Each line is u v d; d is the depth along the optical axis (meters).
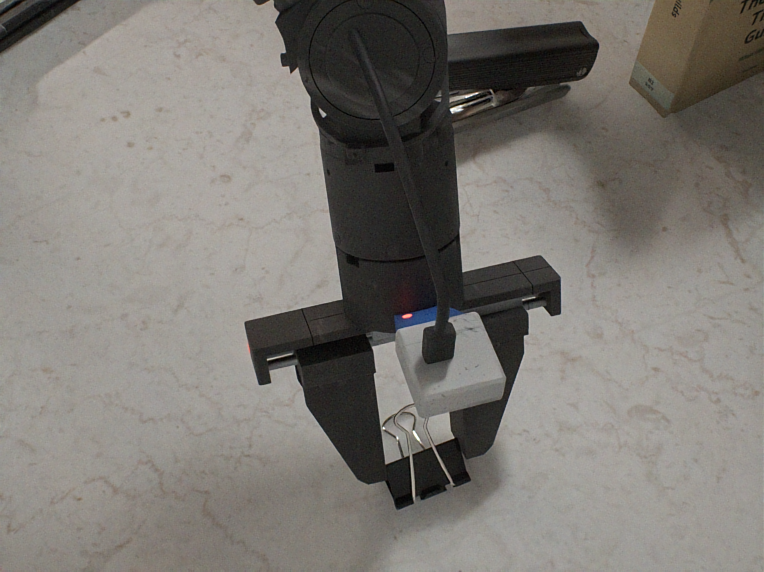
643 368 0.560
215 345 0.561
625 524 0.509
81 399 0.541
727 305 0.585
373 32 0.369
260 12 0.715
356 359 0.452
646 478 0.523
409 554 0.498
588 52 0.644
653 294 0.588
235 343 0.562
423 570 0.493
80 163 0.633
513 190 0.629
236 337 0.565
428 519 0.508
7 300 0.574
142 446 0.526
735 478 0.525
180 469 0.520
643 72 0.662
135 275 0.586
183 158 0.637
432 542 0.501
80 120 0.653
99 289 0.580
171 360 0.555
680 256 0.604
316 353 0.454
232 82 0.676
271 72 0.682
